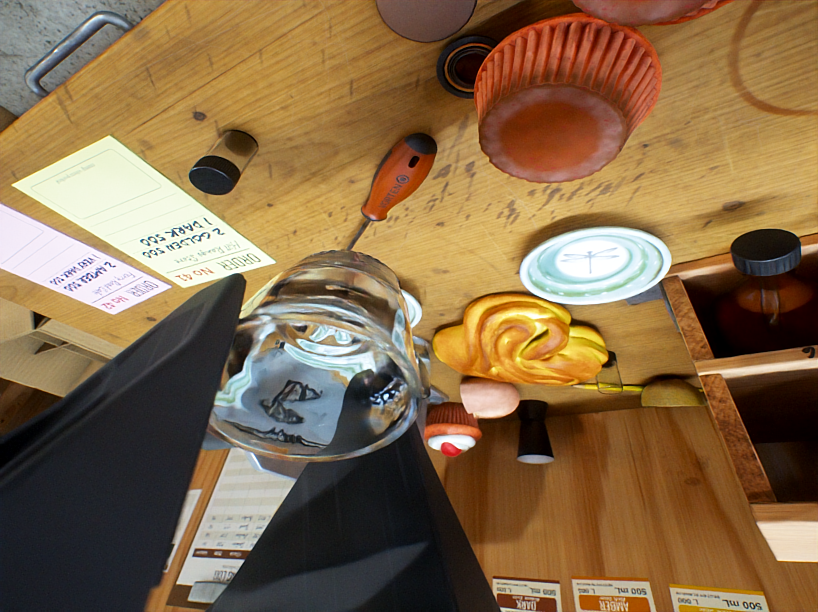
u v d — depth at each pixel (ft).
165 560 0.170
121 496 0.169
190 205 1.090
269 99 0.844
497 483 2.036
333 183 1.006
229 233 1.167
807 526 0.722
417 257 1.201
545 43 0.585
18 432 0.268
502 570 1.793
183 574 2.473
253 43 0.759
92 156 0.984
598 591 1.602
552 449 2.020
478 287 1.295
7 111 4.037
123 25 1.042
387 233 1.131
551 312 1.258
